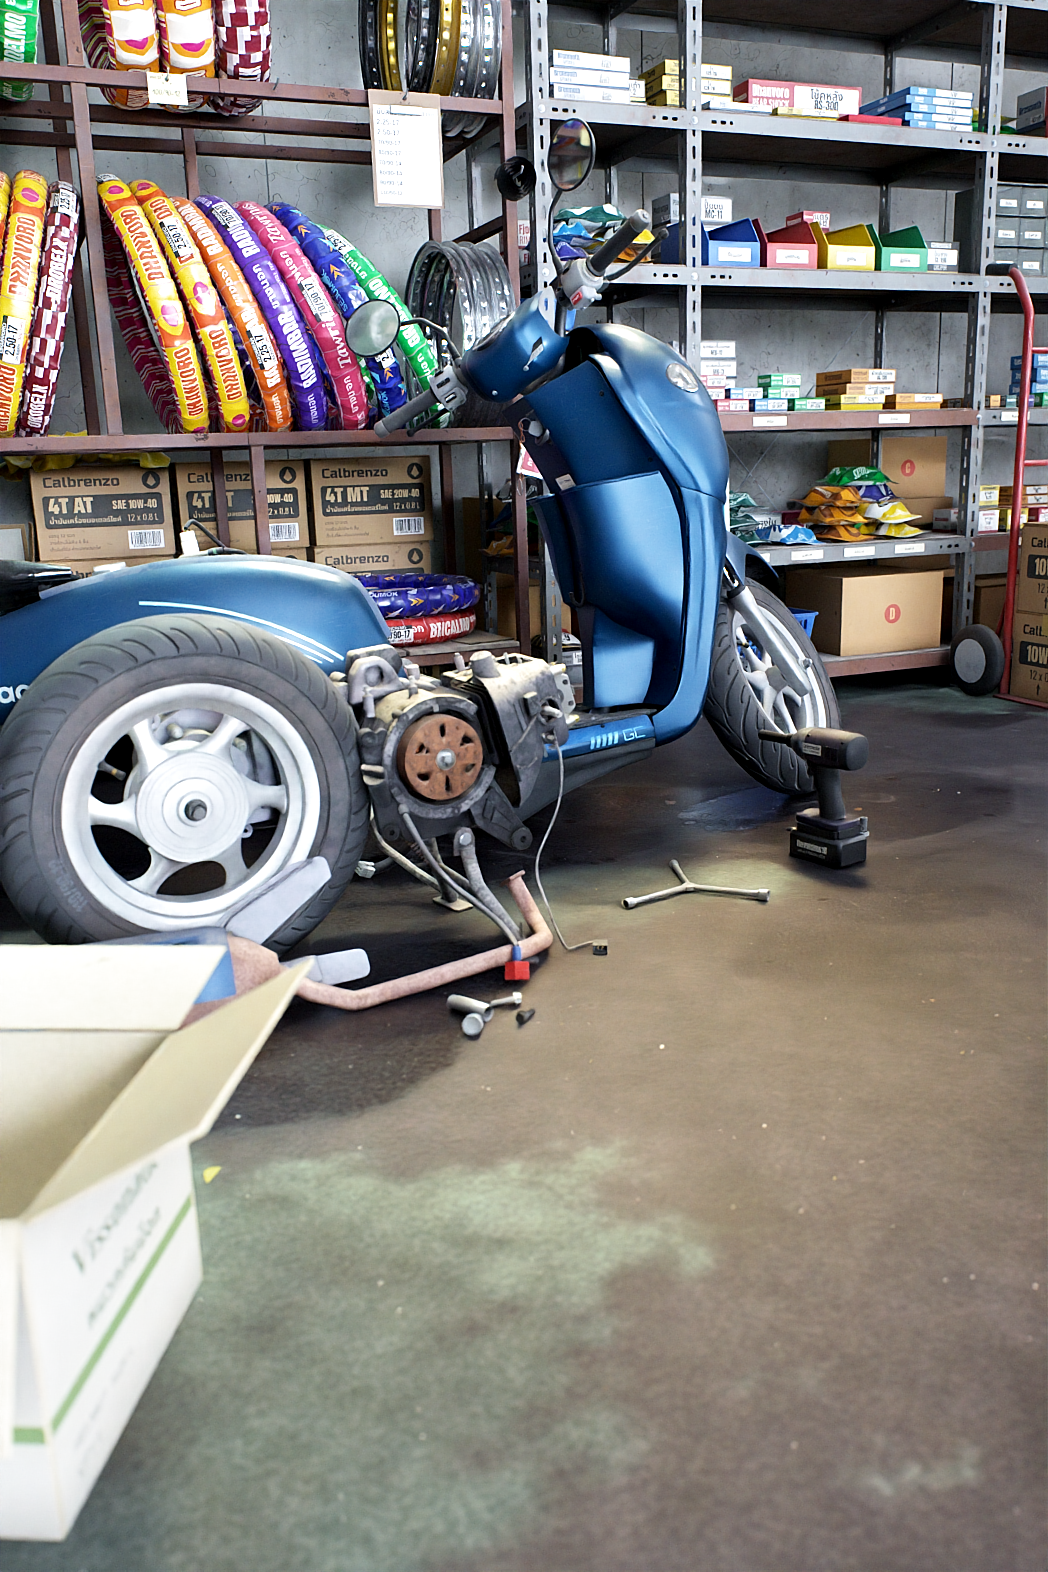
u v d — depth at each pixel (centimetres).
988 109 338.0
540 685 182.1
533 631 384.3
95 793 282.5
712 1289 107.3
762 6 340.1
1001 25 333.8
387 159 276.9
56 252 247.9
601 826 244.3
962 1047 149.2
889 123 330.0
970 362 355.4
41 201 250.6
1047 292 357.5
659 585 234.3
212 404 299.5
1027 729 316.3
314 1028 159.9
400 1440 91.7
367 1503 86.3
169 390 299.4
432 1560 81.6
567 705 189.5
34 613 205.9
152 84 256.5
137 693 159.6
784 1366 97.9
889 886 205.3
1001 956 175.6
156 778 164.8
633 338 229.7
